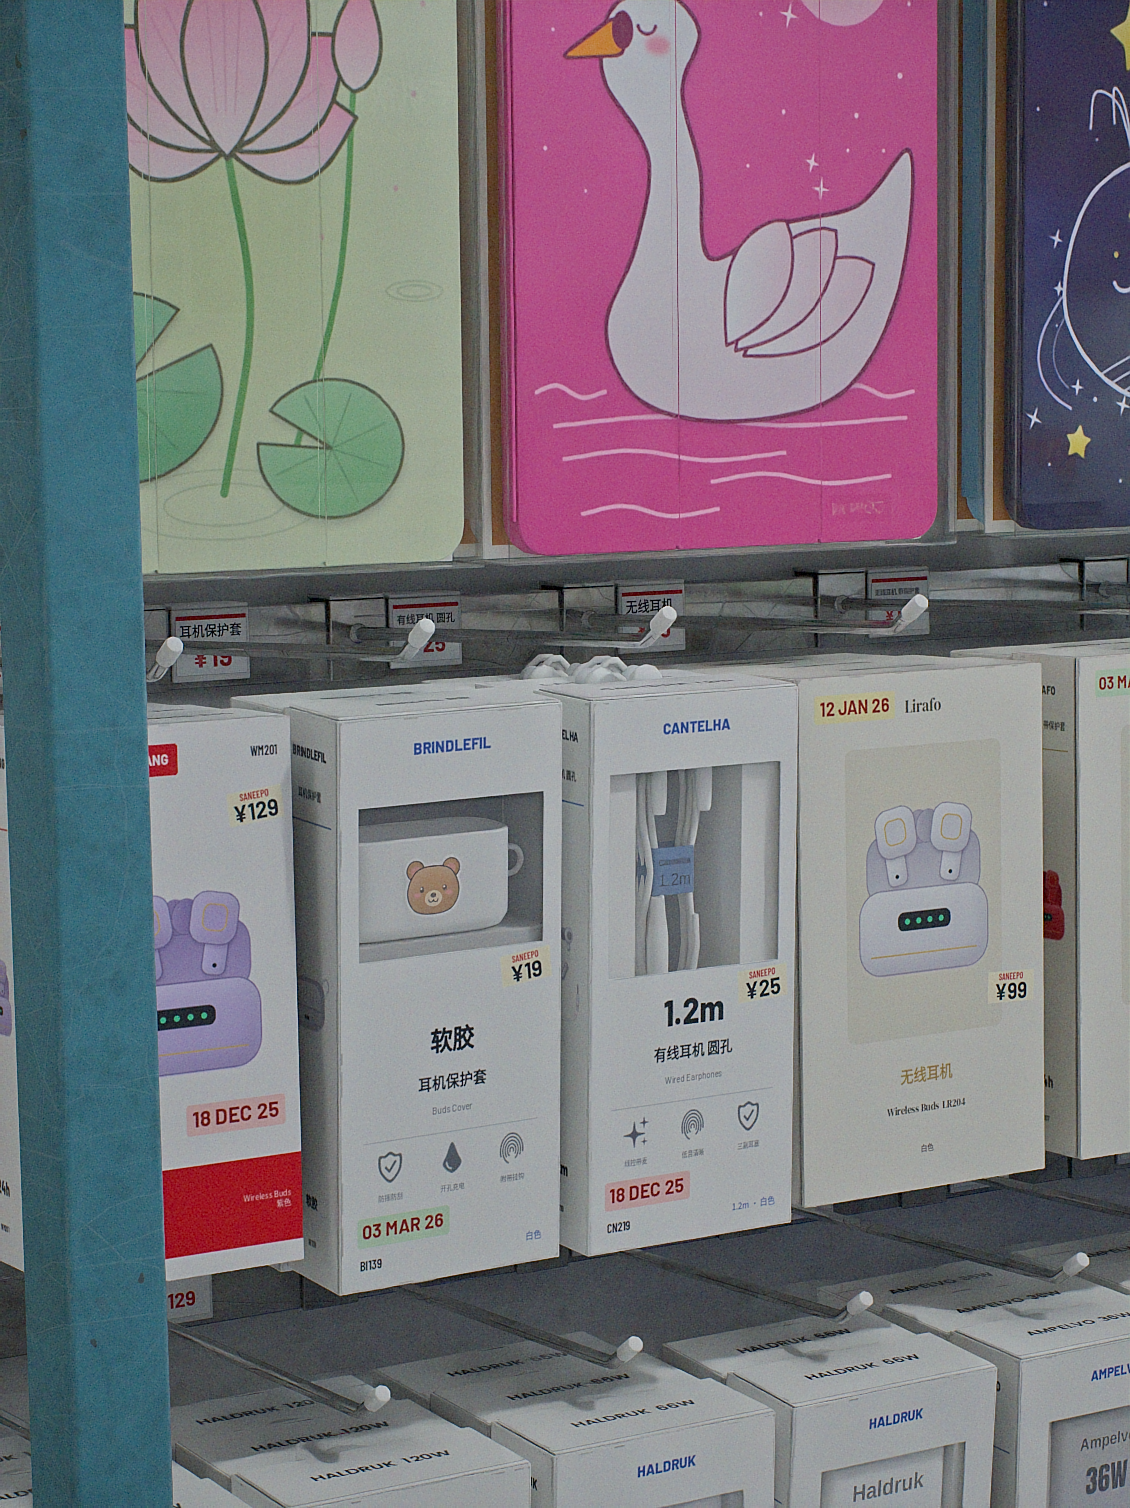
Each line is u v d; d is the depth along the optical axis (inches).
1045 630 61.13
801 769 48.07
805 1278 60.45
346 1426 47.12
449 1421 48.06
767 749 47.06
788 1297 50.71
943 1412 49.24
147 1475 37.17
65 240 35.80
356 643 53.97
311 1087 44.96
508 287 47.86
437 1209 45.36
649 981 46.49
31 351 35.76
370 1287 44.99
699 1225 47.38
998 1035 50.19
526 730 45.10
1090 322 53.23
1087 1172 62.32
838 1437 48.31
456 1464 45.45
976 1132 50.11
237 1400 48.50
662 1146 46.91
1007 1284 53.61
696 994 46.91
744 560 58.84
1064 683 50.77
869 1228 55.41
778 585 58.13
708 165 49.32
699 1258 59.27
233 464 45.86
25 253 35.70
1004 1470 50.27
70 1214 36.53
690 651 57.30
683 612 57.09
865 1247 61.08
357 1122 44.56
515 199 47.75
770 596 58.06
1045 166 52.50
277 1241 44.38
